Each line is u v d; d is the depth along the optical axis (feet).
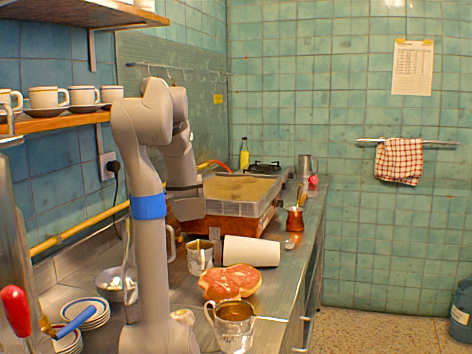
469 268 7.247
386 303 7.900
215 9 6.881
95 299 2.873
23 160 2.997
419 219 7.327
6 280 1.318
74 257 3.564
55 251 3.405
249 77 7.618
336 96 7.239
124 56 4.253
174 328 1.893
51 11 2.665
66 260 3.458
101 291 2.944
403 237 7.492
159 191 1.764
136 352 1.839
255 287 3.040
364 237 7.713
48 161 3.274
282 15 7.172
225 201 4.110
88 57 3.689
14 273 1.360
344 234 7.814
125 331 1.900
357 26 6.849
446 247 7.296
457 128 6.760
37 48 3.026
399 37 6.690
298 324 3.587
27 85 2.970
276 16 7.206
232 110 7.873
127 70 4.328
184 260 3.804
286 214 5.167
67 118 2.450
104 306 2.789
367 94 7.076
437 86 6.699
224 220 4.195
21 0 2.150
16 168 2.929
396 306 7.853
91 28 3.612
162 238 1.808
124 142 1.670
